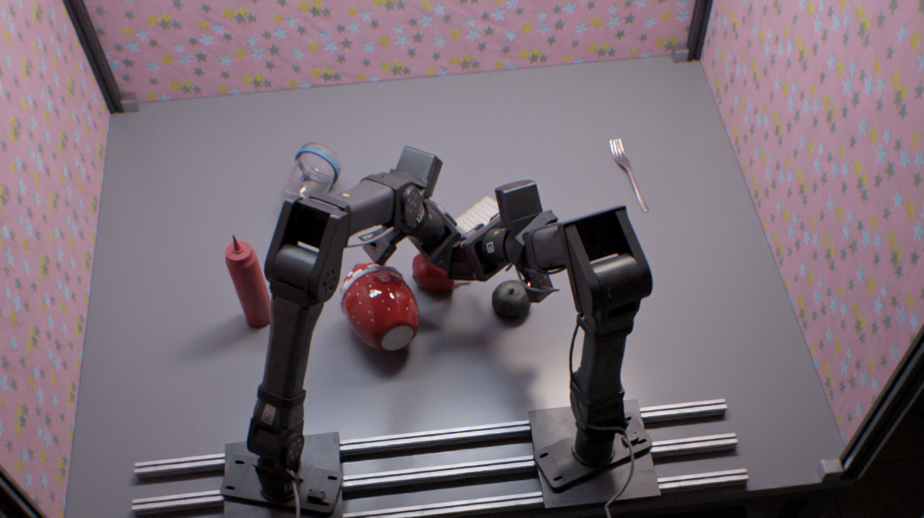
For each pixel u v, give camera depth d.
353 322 1.586
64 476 1.514
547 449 1.504
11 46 1.492
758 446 1.545
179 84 1.969
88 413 1.595
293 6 1.851
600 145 1.911
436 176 1.510
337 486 1.475
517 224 1.426
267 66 1.958
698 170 1.871
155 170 1.892
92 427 1.581
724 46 1.886
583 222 1.191
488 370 1.630
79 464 1.544
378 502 1.501
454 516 1.480
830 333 1.549
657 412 1.556
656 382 1.612
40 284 1.503
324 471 1.489
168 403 1.603
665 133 1.927
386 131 1.941
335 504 1.465
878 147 1.329
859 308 1.439
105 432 1.575
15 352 1.381
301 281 1.252
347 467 1.534
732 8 1.821
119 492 1.516
